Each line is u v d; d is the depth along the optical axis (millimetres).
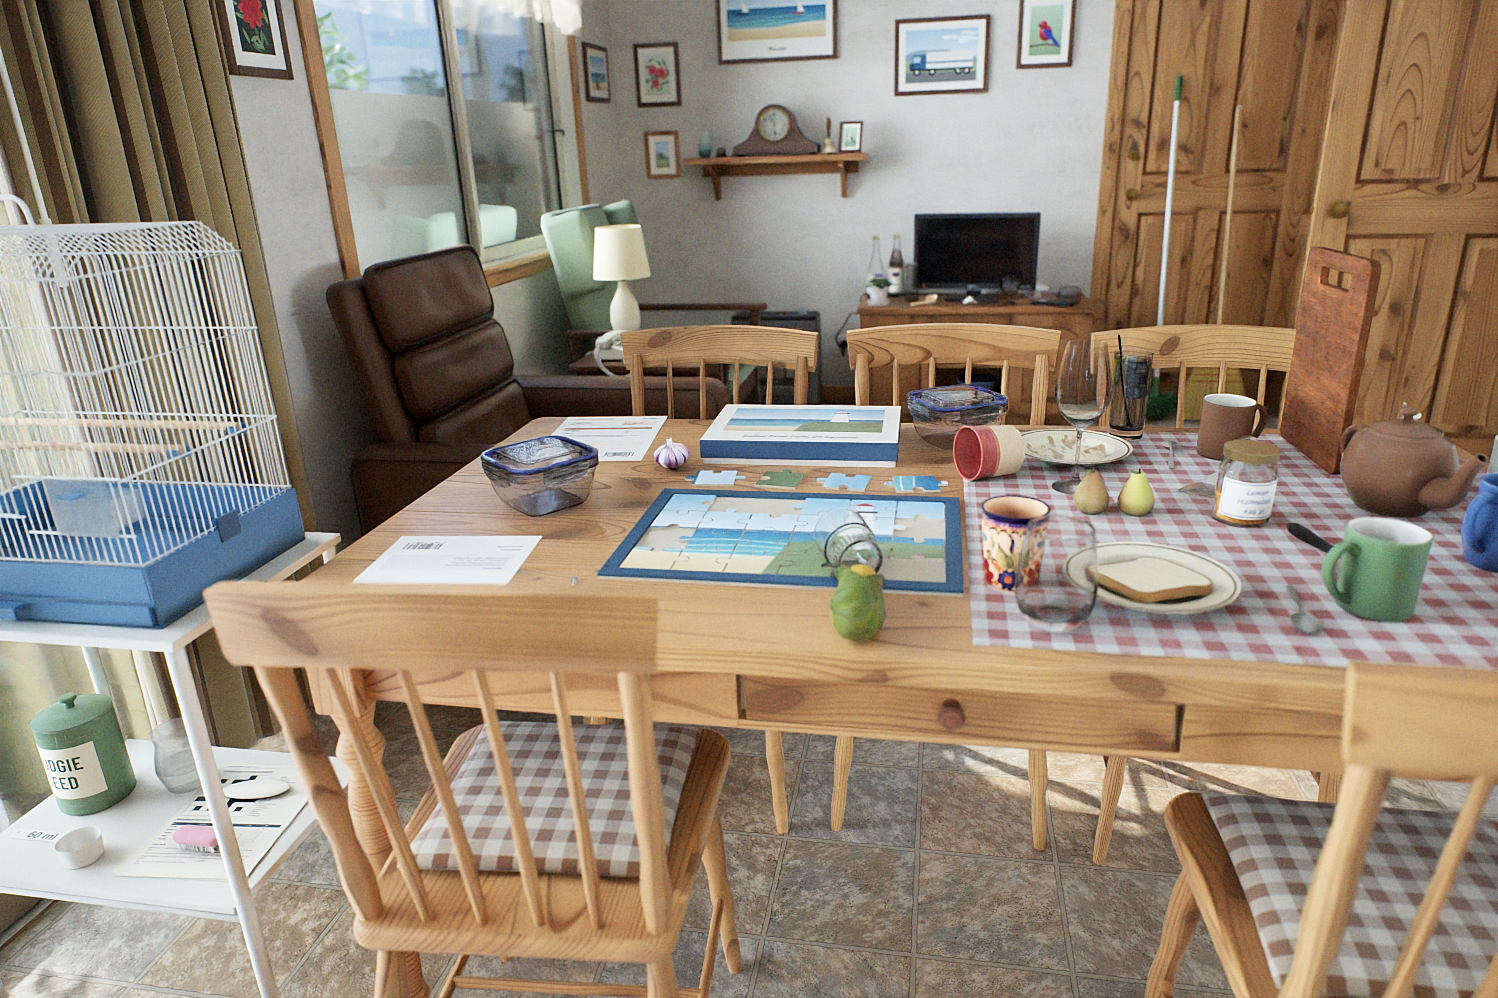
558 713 912
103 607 1220
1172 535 1306
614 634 856
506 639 854
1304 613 1062
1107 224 4430
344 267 2551
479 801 1240
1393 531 1091
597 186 4440
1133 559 1210
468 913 1104
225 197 1961
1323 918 805
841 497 1467
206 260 1930
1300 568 1196
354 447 2640
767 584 1198
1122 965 1560
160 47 1793
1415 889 1044
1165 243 4306
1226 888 1101
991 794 1975
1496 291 3192
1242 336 1845
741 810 1954
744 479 1584
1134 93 4243
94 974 1613
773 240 4749
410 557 1325
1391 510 1332
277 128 2294
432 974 1590
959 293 4676
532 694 1194
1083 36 4201
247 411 2045
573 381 2959
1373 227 3232
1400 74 3071
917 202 4565
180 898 1366
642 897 1043
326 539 1494
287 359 2356
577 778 958
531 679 1186
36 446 1288
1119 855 1797
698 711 1158
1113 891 1712
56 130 1573
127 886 1392
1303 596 1125
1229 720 1037
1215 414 1570
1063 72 4264
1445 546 1243
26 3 1534
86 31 1622
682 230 4813
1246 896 1069
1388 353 3348
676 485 1571
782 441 1633
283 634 881
